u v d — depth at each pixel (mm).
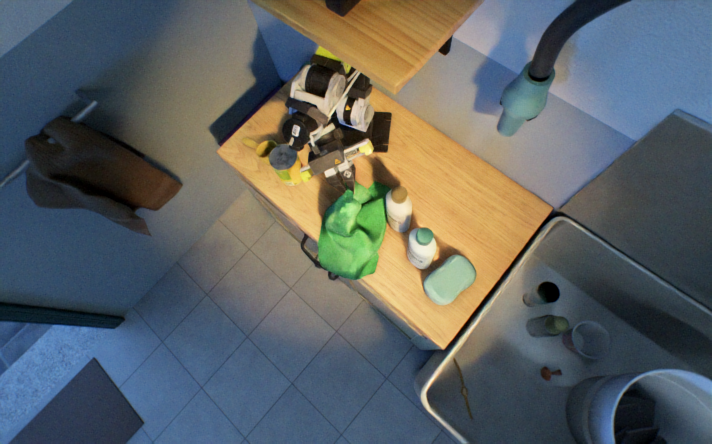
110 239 1534
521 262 940
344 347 1760
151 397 1780
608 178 770
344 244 936
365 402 1676
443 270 925
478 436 1093
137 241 1663
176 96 1356
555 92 715
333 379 1721
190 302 1908
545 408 1098
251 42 1467
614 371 1109
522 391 1118
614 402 824
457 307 942
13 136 1035
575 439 1051
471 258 976
